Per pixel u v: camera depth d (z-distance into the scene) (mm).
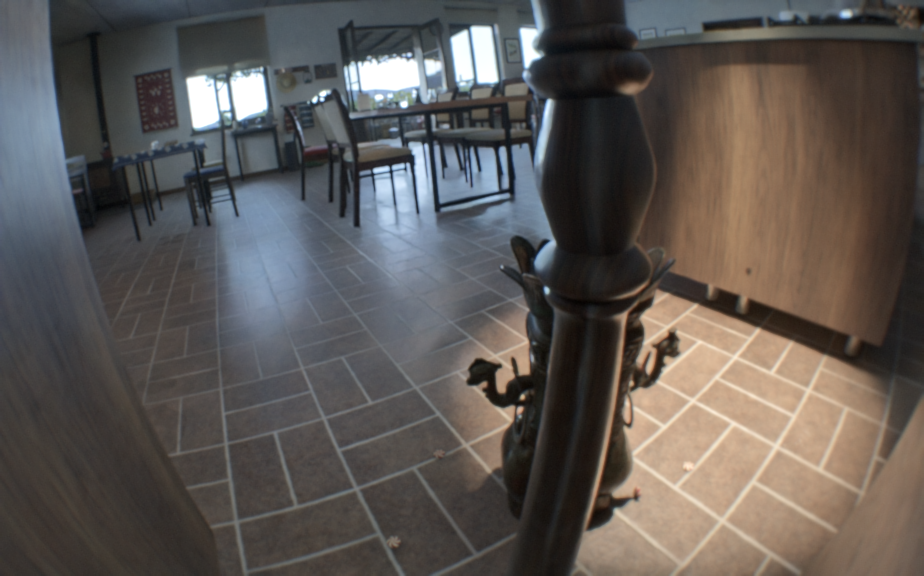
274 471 824
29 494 169
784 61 699
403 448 865
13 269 247
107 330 434
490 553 554
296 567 569
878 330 494
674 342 538
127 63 5602
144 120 5872
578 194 156
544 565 219
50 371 265
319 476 803
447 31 7420
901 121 396
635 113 149
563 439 195
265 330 1524
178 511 440
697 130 1048
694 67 997
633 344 491
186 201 5147
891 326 586
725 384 770
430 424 933
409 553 584
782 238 812
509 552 547
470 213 2766
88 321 382
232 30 6094
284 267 2203
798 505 364
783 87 725
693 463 595
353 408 1033
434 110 2760
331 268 2102
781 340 822
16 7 270
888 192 465
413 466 805
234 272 2217
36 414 220
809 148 688
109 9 4384
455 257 2019
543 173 170
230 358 1341
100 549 217
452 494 710
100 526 237
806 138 691
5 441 170
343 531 650
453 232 2413
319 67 6718
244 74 9716
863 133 516
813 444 463
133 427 413
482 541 584
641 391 864
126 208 5431
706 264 1095
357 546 612
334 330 1471
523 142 3191
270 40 6359
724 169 980
